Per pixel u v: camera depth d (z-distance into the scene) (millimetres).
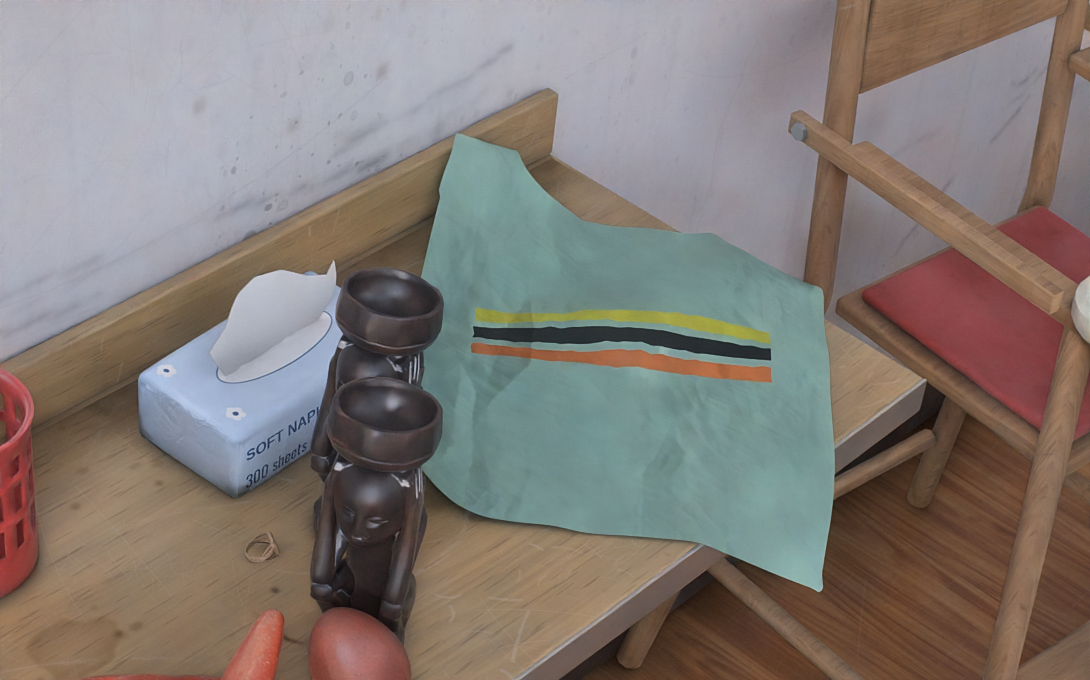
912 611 2630
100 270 1582
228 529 1525
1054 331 2135
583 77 1927
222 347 1530
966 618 2629
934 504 2781
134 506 1534
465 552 1530
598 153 2004
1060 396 1926
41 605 1453
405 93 1750
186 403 1532
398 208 1786
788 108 2231
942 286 2174
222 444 1520
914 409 1736
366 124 1732
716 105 2121
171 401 1537
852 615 2616
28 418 1398
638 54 1975
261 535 1511
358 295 1465
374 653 1368
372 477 1356
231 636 1449
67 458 1564
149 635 1442
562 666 1484
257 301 1565
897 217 2553
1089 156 2919
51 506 1525
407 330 1425
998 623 2049
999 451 2873
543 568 1525
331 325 1608
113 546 1502
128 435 1589
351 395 1378
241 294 1557
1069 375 1914
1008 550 2728
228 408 1527
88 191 1534
